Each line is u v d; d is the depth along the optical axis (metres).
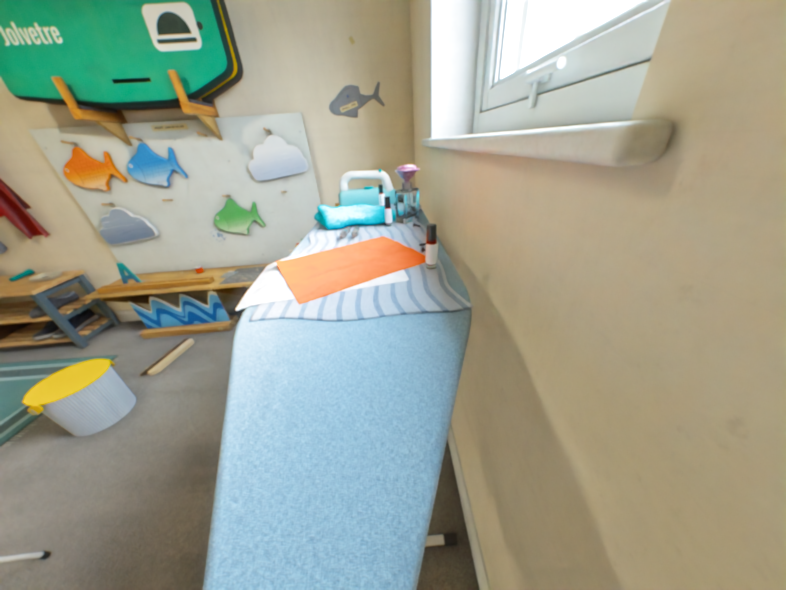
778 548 0.130
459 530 0.840
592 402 0.248
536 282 0.328
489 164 0.446
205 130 1.445
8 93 1.352
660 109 0.167
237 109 1.430
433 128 0.947
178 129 1.436
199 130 1.444
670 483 0.180
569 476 0.294
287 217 1.705
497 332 0.473
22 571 0.831
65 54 1.154
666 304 0.172
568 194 0.257
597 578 0.263
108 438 1.202
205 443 1.149
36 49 1.144
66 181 1.536
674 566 0.183
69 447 1.178
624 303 0.204
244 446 0.225
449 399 0.255
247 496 0.192
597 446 0.246
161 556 0.836
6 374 1.614
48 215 1.653
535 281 0.330
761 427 0.132
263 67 1.348
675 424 0.174
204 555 0.830
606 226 0.215
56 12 1.099
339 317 0.381
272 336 0.355
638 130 0.156
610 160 0.168
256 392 0.274
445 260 0.538
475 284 0.580
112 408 1.252
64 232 1.710
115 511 0.951
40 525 0.932
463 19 0.807
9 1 1.080
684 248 0.159
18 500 1.007
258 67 1.347
